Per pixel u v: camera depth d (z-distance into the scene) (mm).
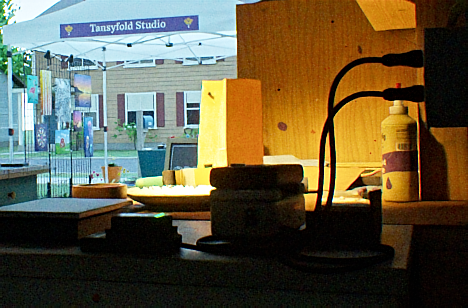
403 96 908
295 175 1160
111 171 14418
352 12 2761
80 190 1480
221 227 1072
